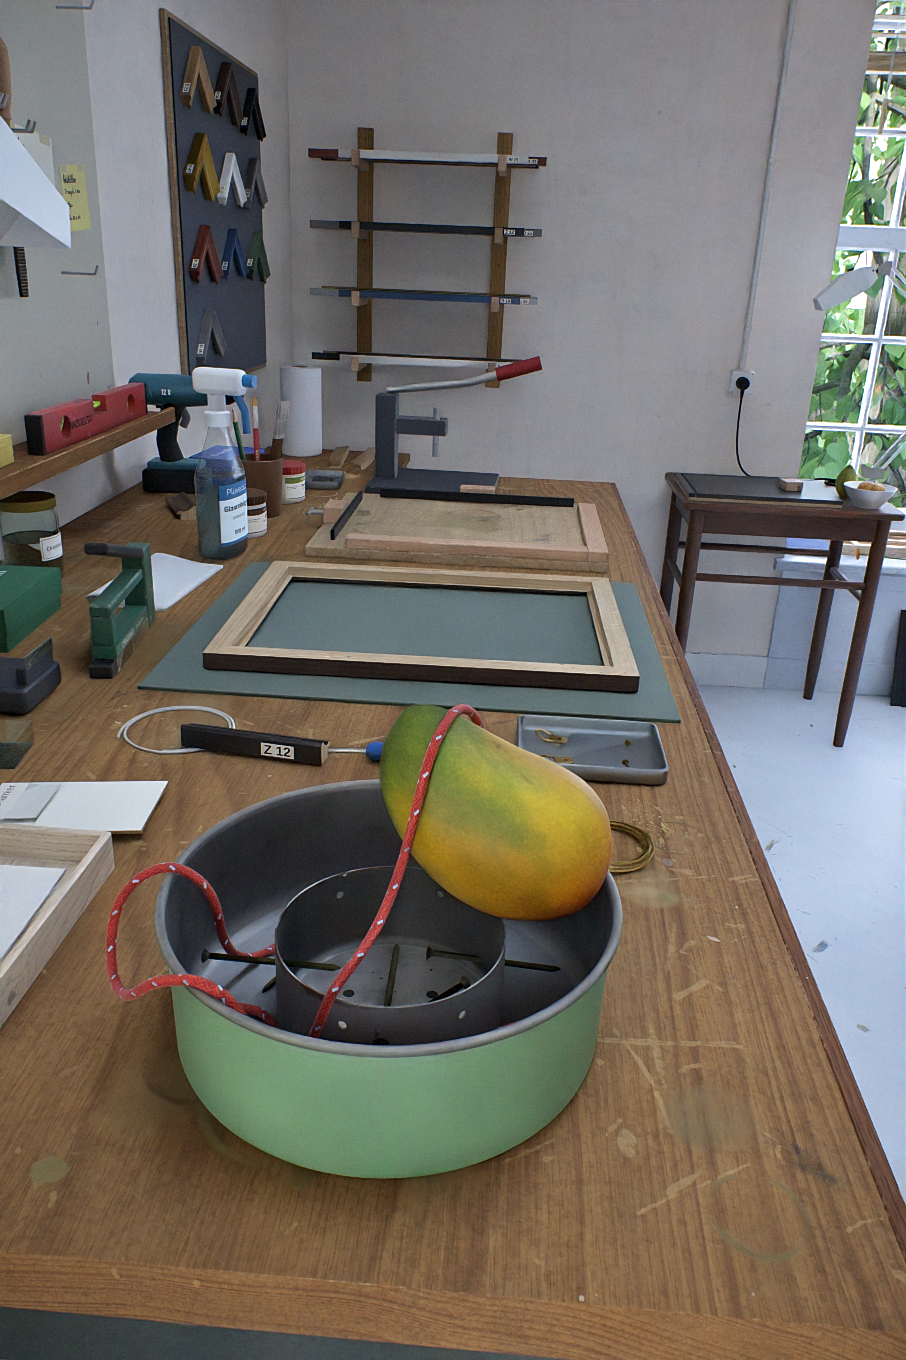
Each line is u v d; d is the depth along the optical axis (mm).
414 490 1789
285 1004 551
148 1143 503
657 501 3266
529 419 3196
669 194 2931
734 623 3401
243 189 2370
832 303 2779
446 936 642
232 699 1004
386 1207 474
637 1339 440
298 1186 482
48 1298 456
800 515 2777
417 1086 462
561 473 3253
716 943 670
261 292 2674
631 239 2982
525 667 1049
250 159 2477
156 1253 448
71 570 1380
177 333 2092
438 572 1355
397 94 2882
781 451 3181
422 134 2916
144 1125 513
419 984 618
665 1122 528
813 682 3364
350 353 3056
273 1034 454
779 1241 465
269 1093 476
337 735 938
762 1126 528
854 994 2007
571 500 1776
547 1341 444
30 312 1423
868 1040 1888
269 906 669
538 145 2907
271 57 2694
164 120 1945
